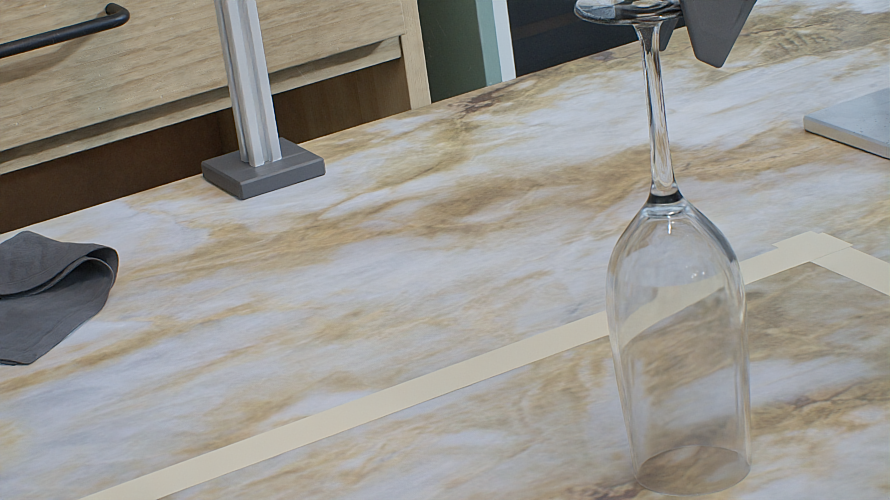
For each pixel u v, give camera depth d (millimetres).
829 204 1264
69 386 1169
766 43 1555
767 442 1010
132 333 1223
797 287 1164
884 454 985
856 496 954
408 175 1401
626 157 1379
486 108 1503
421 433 1064
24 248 1317
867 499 950
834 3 1621
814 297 1149
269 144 1419
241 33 1389
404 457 1043
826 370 1069
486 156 1414
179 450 1081
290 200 1387
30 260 1307
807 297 1150
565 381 1096
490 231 1294
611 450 1022
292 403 1114
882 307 1127
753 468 989
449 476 1020
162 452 1082
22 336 1228
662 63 1544
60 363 1198
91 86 1651
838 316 1124
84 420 1127
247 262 1299
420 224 1319
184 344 1200
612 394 1076
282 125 2056
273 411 1108
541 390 1090
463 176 1386
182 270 1301
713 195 1300
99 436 1108
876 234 1215
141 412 1127
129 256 1333
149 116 1702
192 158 2193
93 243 1301
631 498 978
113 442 1099
